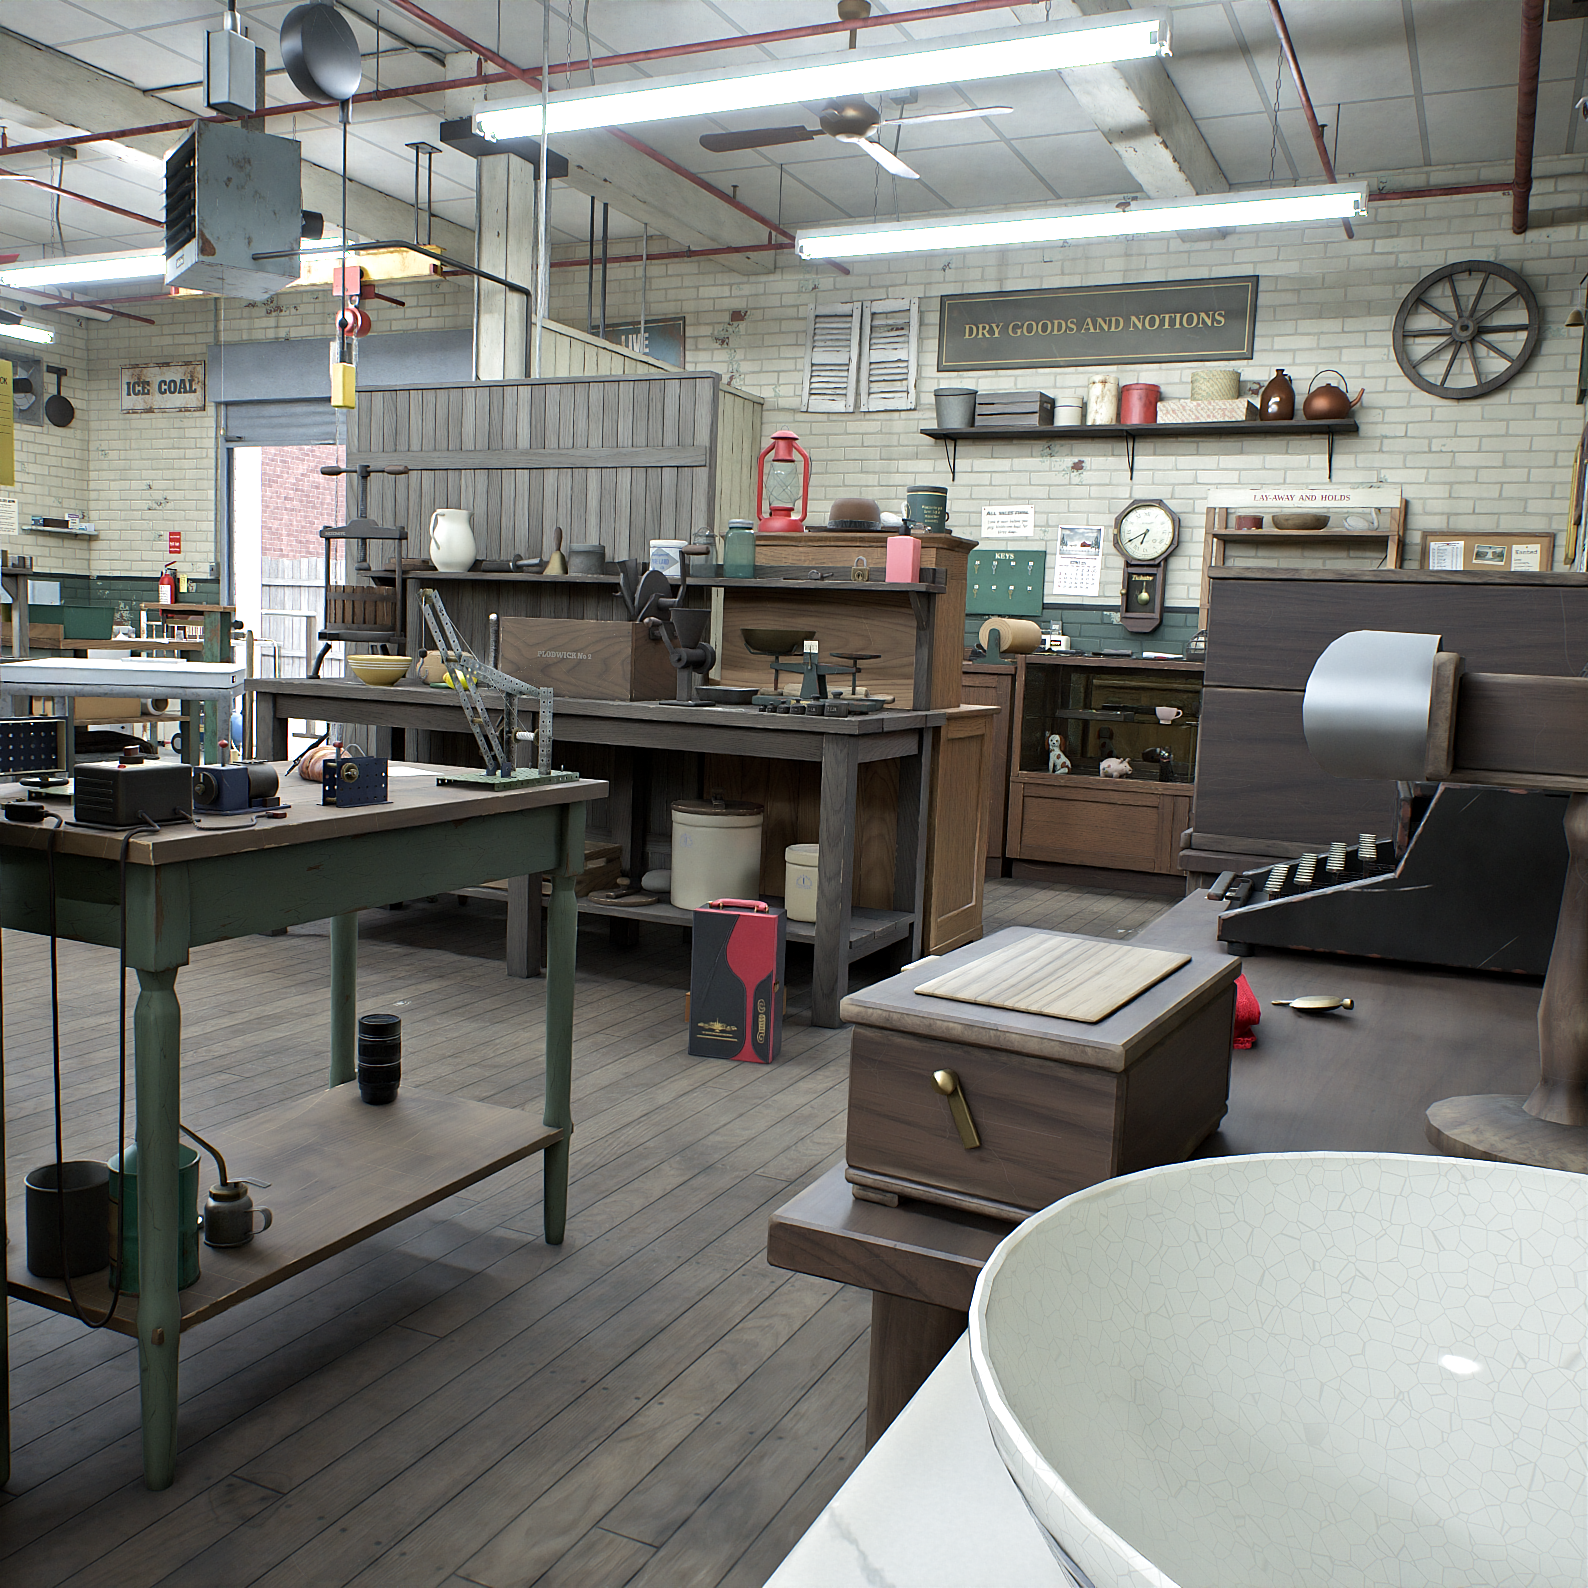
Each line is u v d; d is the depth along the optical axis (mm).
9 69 6298
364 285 7870
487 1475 1755
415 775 2327
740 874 4164
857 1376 2026
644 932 4920
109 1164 1749
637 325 9165
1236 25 5694
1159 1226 466
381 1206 2037
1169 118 6277
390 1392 1934
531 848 2261
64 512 11170
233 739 10199
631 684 4108
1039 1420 378
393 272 7713
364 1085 2455
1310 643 1757
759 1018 3470
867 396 8523
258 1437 1816
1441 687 742
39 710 6369
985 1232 671
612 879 4449
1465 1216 488
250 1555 1588
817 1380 2011
